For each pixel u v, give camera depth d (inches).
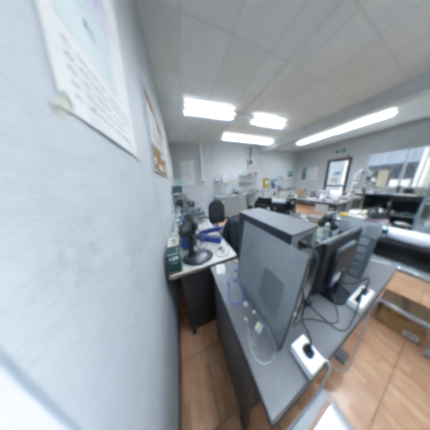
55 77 6.99
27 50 5.57
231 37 41.97
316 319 19.81
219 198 168.66
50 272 5.85
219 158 180.03
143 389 13.19
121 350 10.63
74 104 8.37
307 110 92.58
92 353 7.59
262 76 60.17
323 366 14.64
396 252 35.53
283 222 20.27
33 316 4.89
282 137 153.09
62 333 5.98
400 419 22.90
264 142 165.19
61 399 5.38
